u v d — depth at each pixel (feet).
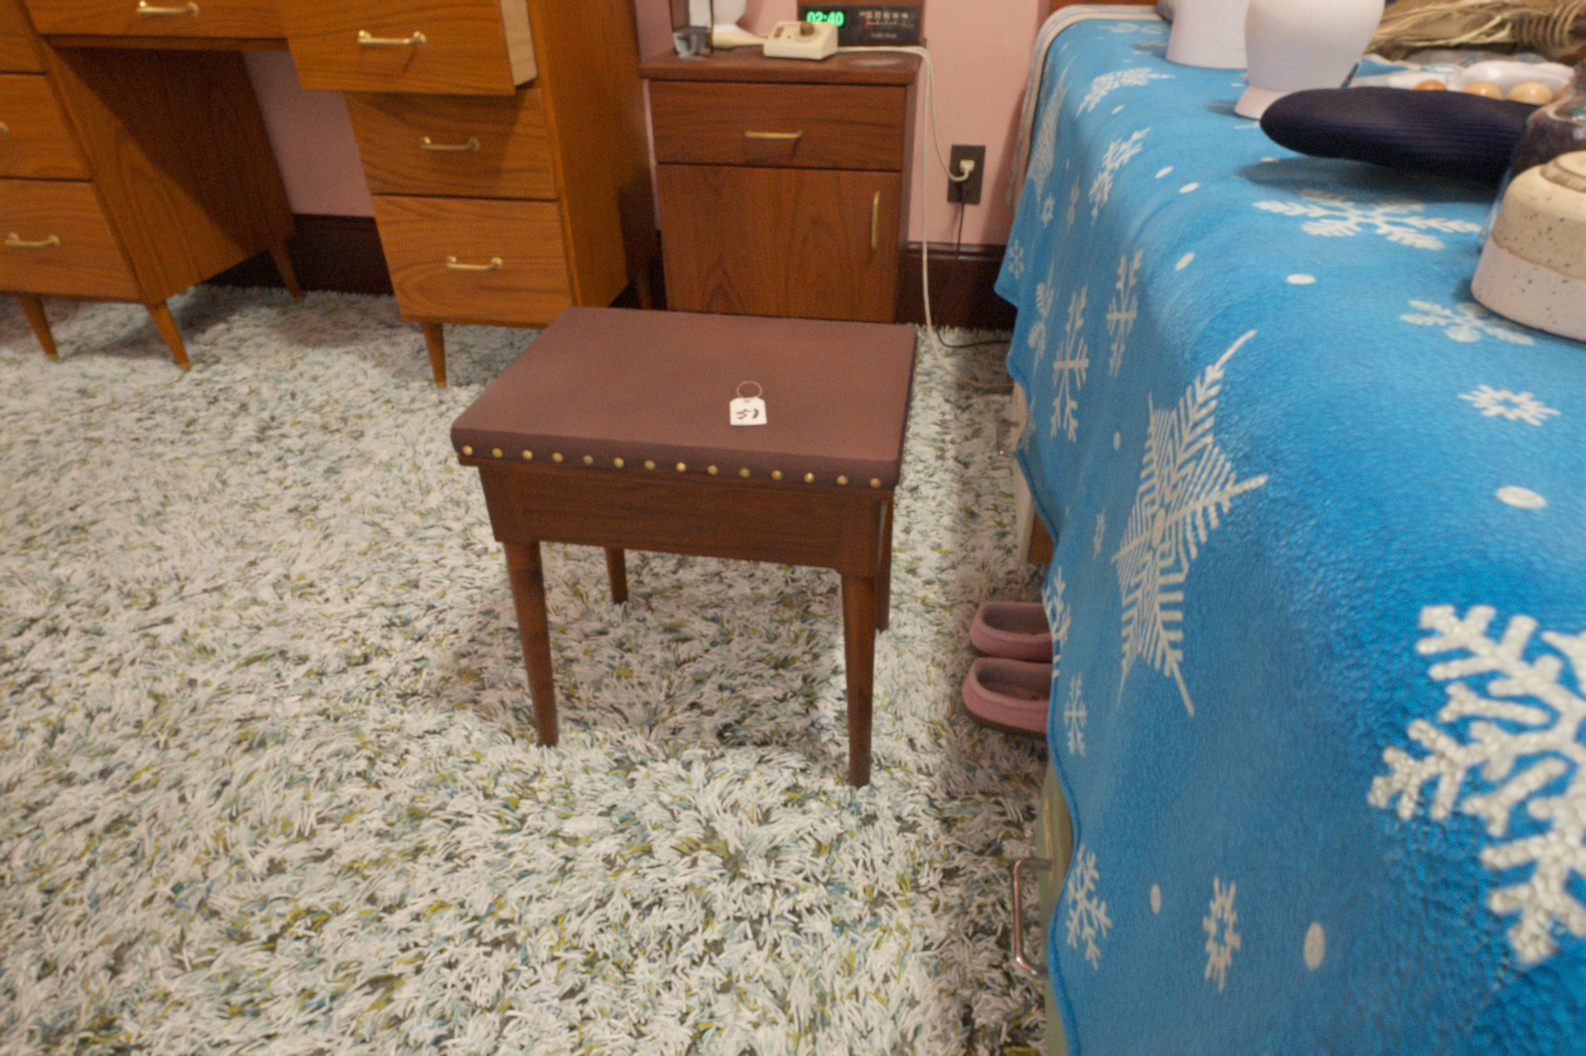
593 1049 2.566
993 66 5.794
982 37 5.715
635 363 2.974
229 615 4.116
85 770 3.391
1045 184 4.077
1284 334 1.404
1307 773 0.956
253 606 4.164
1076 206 3.049
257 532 4.649
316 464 5.209
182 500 4.903
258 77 6.569
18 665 3.852
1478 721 0.783
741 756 3.431
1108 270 2.353
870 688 3.032
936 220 6.375
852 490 2.553
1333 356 1.302
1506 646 0.818
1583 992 0.613
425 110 4.832
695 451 2.557
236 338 6.695
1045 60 4.839
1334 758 0.908
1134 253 2.118
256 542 4.565
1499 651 0.817
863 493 2.553
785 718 3.583
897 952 2.793
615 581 4.015
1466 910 0.706
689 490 2.688
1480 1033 0.661
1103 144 2.822
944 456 5.265
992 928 2.851
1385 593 0.939
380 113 4.879
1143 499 1.714
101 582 4.319
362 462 5.230
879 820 3.217
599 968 2.753
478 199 5.080
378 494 4.938
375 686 3.775
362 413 5.750
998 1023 2.621
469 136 4.872
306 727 3.554
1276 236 1.716
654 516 2.762
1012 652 3.743
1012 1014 2.639
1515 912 0.673
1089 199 2.781
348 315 7.093
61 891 2.960
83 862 3.058
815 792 3.319
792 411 2.694
